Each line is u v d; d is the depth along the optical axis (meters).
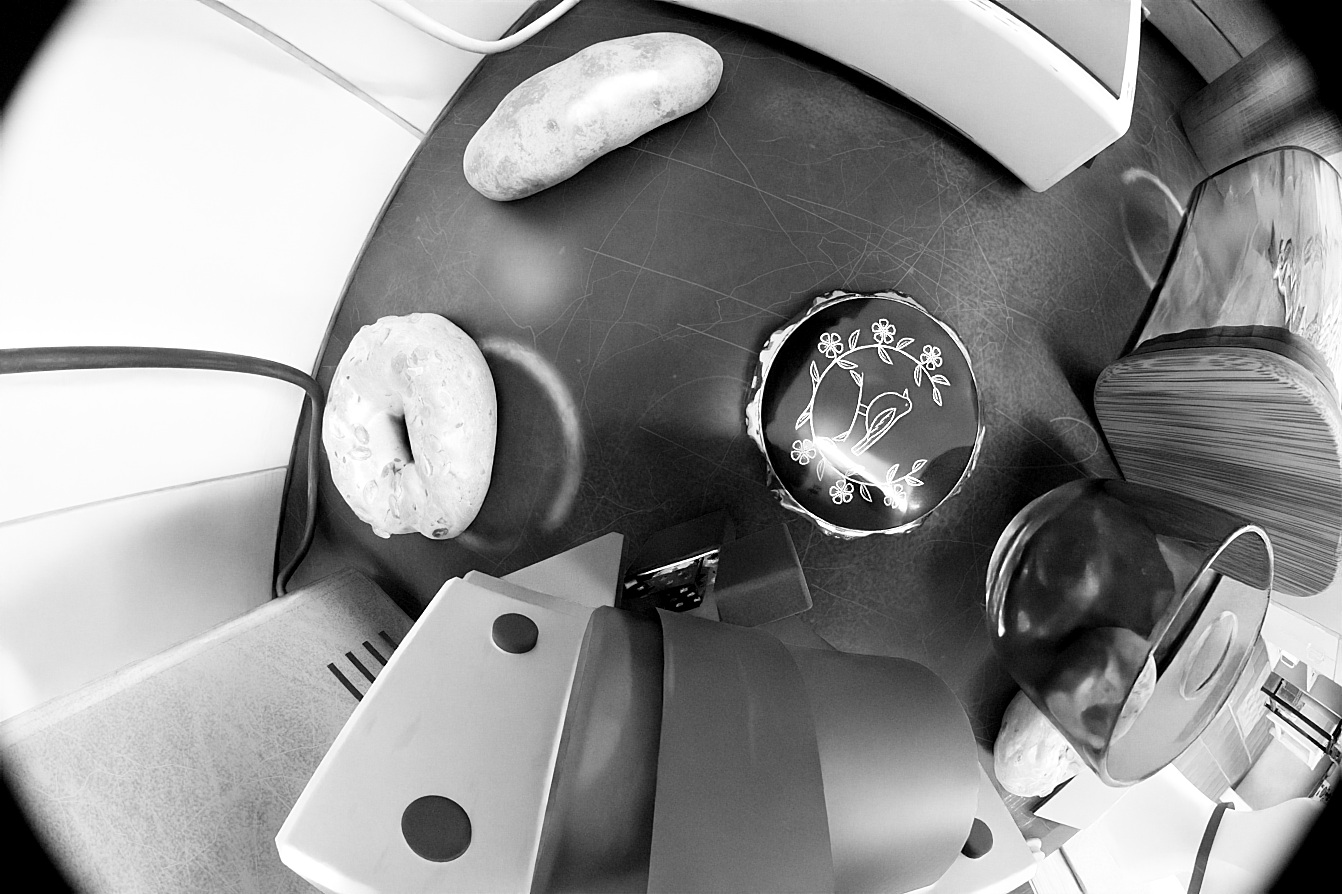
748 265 0.129
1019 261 0.109
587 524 0.148
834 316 0.113
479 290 0.147
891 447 0.113
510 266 0.144
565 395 0.145
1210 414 0.050
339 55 0.079
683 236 0.131
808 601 0.071
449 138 0.143
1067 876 0.519
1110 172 0.091
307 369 0.164
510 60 0.134
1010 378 0.115
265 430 0.154
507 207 0.141
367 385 0.131
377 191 0.142
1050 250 0.105
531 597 0.072
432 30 0.080
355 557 0.177
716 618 0.144
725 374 0.134
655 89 0.100
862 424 0.114
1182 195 0.078
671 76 0.098
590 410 0.144
